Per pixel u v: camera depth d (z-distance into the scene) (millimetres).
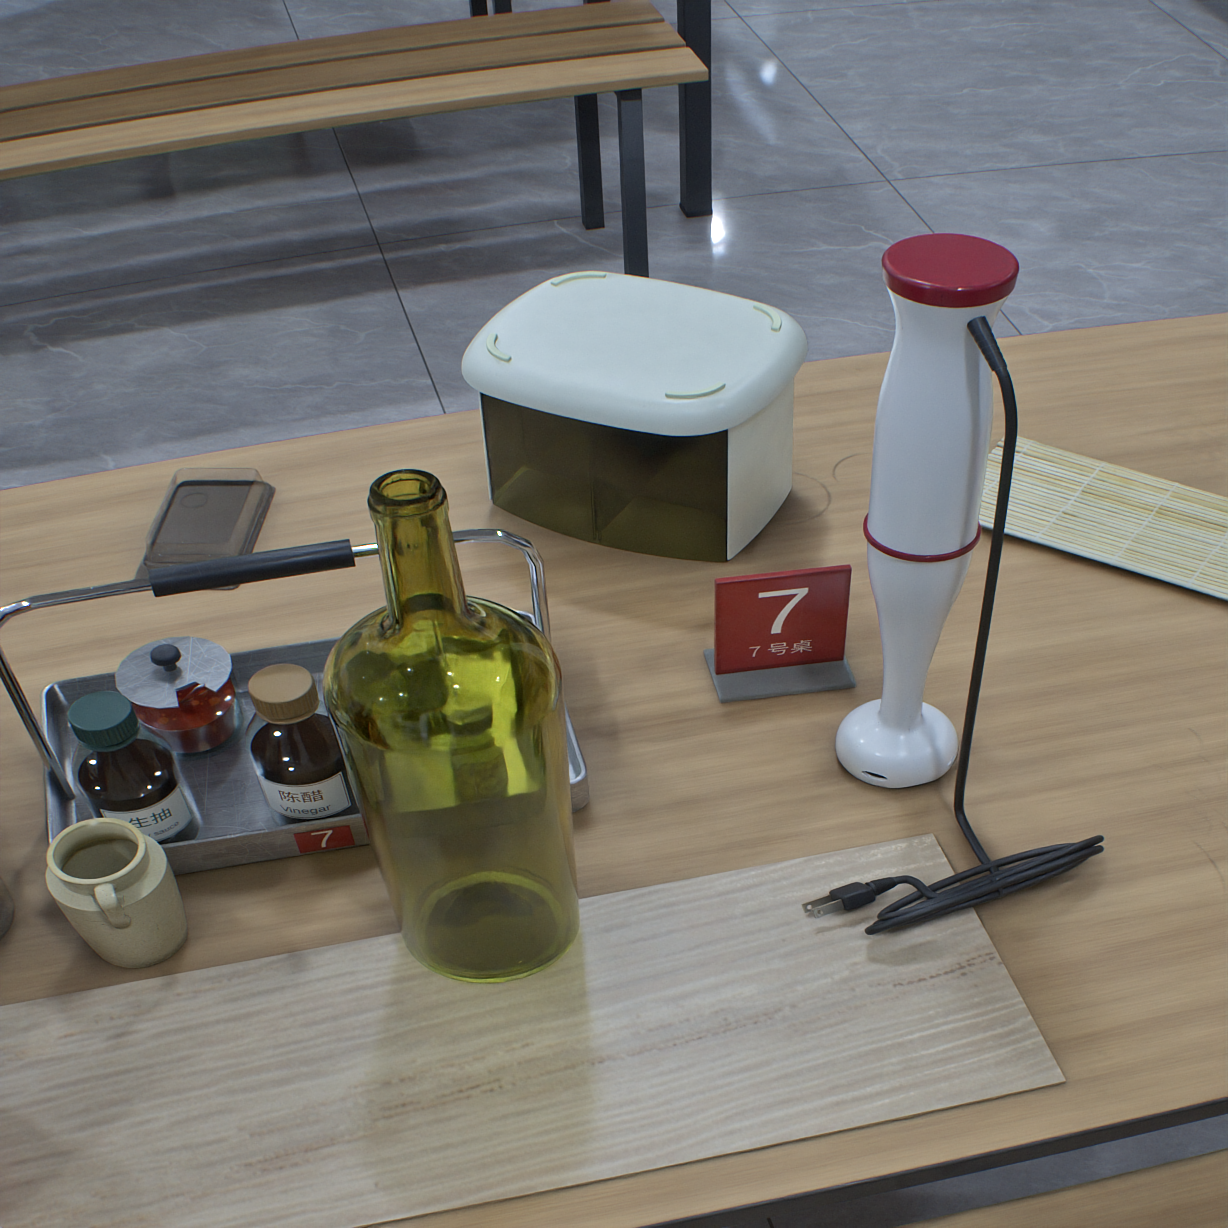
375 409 2514
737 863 1048
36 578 1219
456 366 2579
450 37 2425
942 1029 969
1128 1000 983
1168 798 1078
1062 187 2923
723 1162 921
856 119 3085
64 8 3521
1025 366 1367
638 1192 910
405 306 2688
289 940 1015
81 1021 976
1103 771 1092
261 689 964
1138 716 1122
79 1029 973
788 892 1031
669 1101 942
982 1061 956
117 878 930
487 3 3453
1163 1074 952
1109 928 1015
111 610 1195
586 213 2801
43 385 2577
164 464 1299
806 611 1100
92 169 3020
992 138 3039
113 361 2612
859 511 1251
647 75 2330
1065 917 1020
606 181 2937
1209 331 1402
